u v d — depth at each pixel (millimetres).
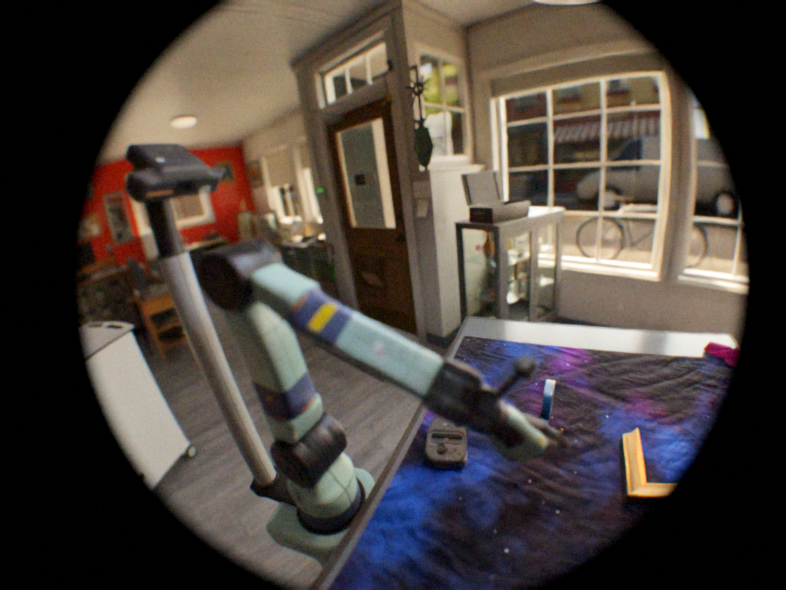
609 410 701
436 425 704
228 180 5960
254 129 5126
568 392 788
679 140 1667
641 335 986
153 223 457
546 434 462
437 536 483
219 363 557
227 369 577
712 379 705
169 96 2674
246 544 1138
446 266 2442
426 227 2300
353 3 1791
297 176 4859
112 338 1258
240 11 1577
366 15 1981
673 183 1781
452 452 624
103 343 1208
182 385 2405
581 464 577
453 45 2255
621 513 453
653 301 2108
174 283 484
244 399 2188
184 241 5509
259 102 3655
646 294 2129
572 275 2472
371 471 1525
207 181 484
